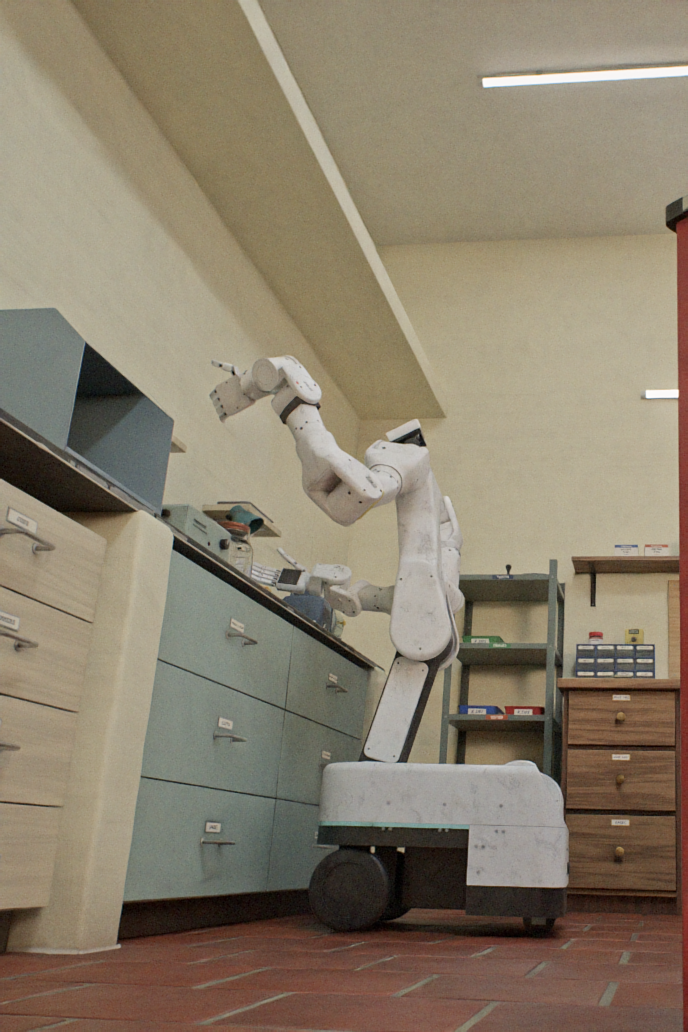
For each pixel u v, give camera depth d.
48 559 1.664
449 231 4.787
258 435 3.491
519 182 4.425
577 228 4.737
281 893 2.752
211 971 1.470
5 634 1.498
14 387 1.837
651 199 4.515
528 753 4.132
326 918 2.247
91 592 1.788
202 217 3.075
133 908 1.990
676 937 2.392
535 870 2.249
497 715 3.829
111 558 1.855
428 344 4.727
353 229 3.240
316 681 2.863
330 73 3.835
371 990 1.315
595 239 4.791
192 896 2.111
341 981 1.398
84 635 1.766
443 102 3.967
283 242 3.311
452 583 2.854
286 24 3.614
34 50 2.258
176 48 2.519
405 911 2.677
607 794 3.499
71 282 2.395
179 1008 1.124
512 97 3.931
